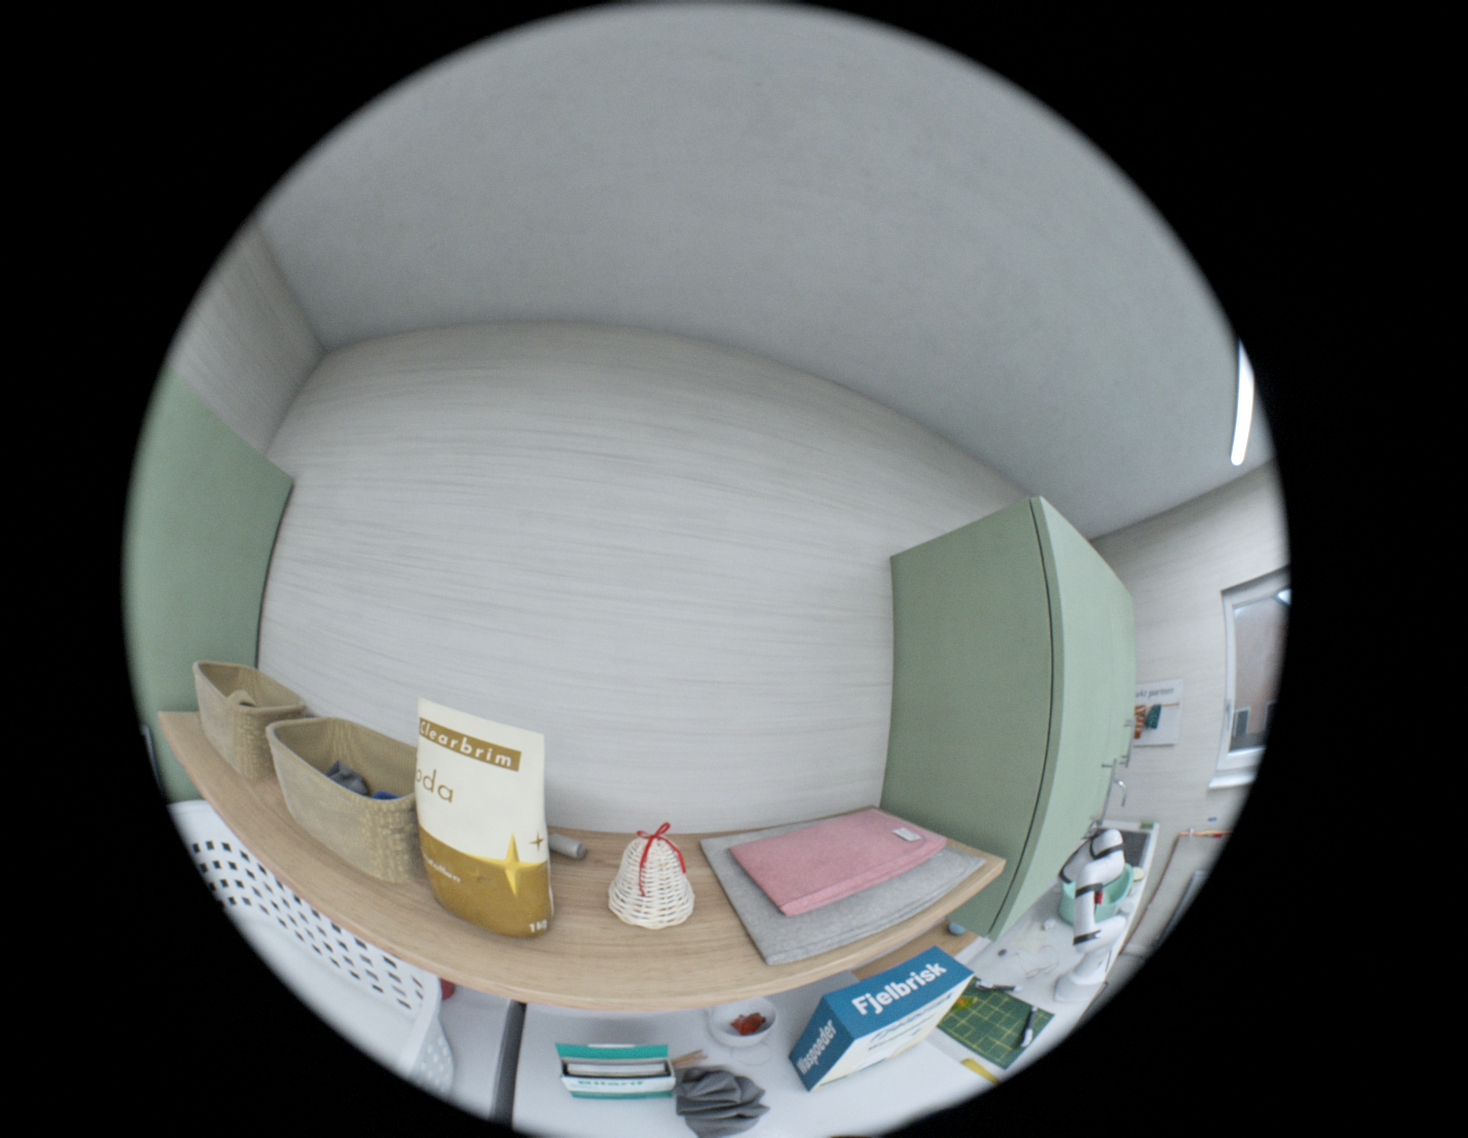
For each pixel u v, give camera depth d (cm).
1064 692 22.4
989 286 30.5
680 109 12.4
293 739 14.8
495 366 48.7
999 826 24.3
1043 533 28.3
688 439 54.6
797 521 56.3
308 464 33.2
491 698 38.3
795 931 17.6
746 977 13.0
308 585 30.7
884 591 58.1
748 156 20.8
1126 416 34.3
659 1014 20.8
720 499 53.4
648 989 11.2
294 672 26.3
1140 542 71.2
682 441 54.2
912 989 12.1
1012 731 28.4
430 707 20.6
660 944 16.9
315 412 34.5
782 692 48.8
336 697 29.4
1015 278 25.5
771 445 58.8
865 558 58.5
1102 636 31.7
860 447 65.5
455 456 43.6
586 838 34.4
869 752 50.2
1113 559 91.1
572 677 42.0
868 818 36.0
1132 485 55.3
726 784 43.6
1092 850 24.3
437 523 40.9
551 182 22.8
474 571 41.3
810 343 59.3
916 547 53.1
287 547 29.5
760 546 53.3
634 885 21.6
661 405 55.0
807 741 48.0
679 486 52.1
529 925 14.2
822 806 46.0
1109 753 30.0
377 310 34.7
